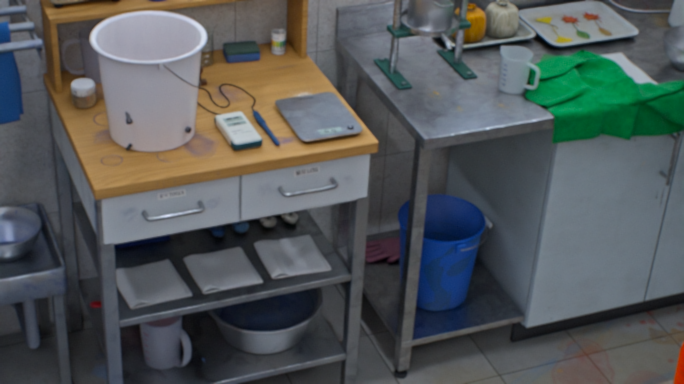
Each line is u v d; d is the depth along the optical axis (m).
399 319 3.713
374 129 4.007
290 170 3.213
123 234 3.134
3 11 3.223
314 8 3.689
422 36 3.782
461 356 3.912
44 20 3.359
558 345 3.974
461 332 3.799
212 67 3.548
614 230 3.778
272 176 3.203
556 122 3.423
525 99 3.488
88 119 3.287
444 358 3.901
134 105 3.083
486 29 3.776
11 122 3.535
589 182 3.631
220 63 3.569
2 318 3.883
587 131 3.467
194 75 3.114
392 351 3.919
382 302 3.887
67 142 3.334
